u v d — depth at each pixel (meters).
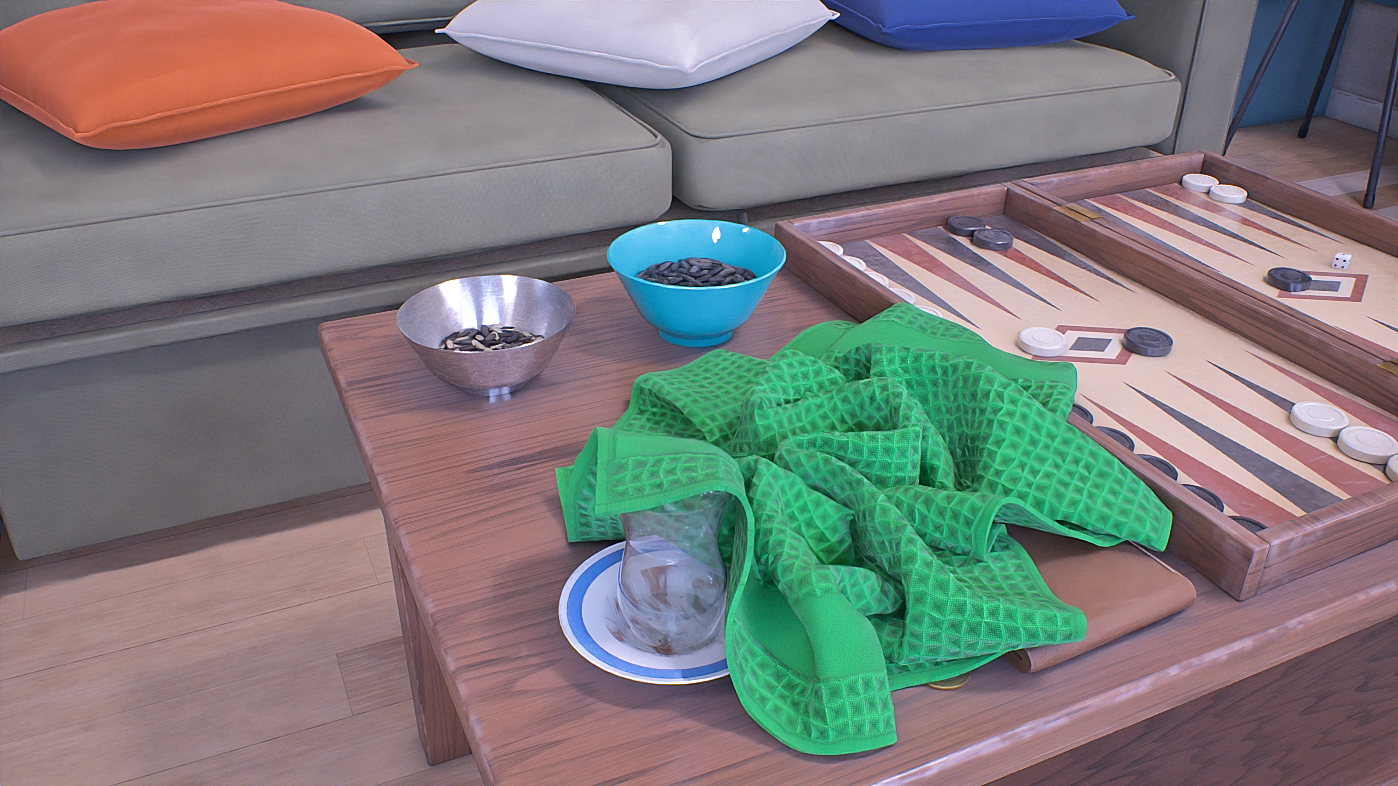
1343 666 0.937
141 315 1.151
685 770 0.490
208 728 1.079
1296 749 0.858
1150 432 0.719
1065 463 0.611
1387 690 0.913
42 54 1.166
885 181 1.411
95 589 1.255
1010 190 1.039
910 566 0.529
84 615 1.217
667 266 0.861
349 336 0.847
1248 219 1.049
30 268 1.044
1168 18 1.585
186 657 1.163
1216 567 0.596
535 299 0.816
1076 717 0.522
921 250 0.977
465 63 1.517
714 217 1.398
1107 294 0.901
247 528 1.357
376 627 1.206
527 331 0.818
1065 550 0.597
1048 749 0.523
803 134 1.330
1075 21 1.554
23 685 1.125
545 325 0.809
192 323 1.138
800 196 1.372
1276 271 0.925
